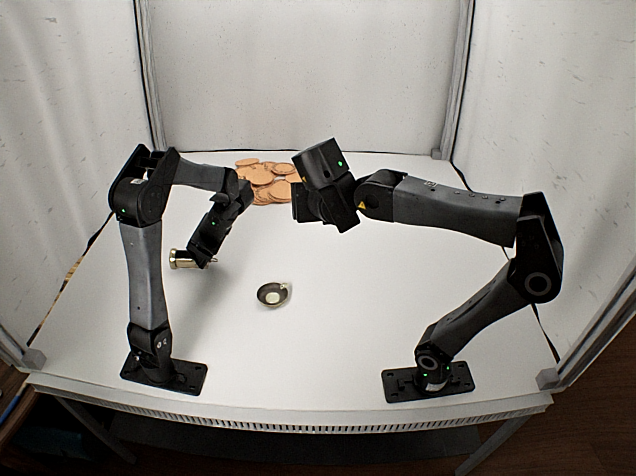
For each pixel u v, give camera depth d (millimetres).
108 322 782
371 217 524
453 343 554
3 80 610
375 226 1111
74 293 847
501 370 695
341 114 1452
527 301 437
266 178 1302
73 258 935
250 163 1388
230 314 827
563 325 703
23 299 696
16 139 665
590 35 572
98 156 1049
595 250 603
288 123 1482
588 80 594
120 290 870
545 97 761
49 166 790
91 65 912
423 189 476
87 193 999
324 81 1367
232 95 1407
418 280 925
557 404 1289
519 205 407
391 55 1290
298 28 1230
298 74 1344
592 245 610
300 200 651
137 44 1195
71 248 923
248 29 1234
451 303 859
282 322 813
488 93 1105
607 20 534
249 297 872
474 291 890
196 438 1021
